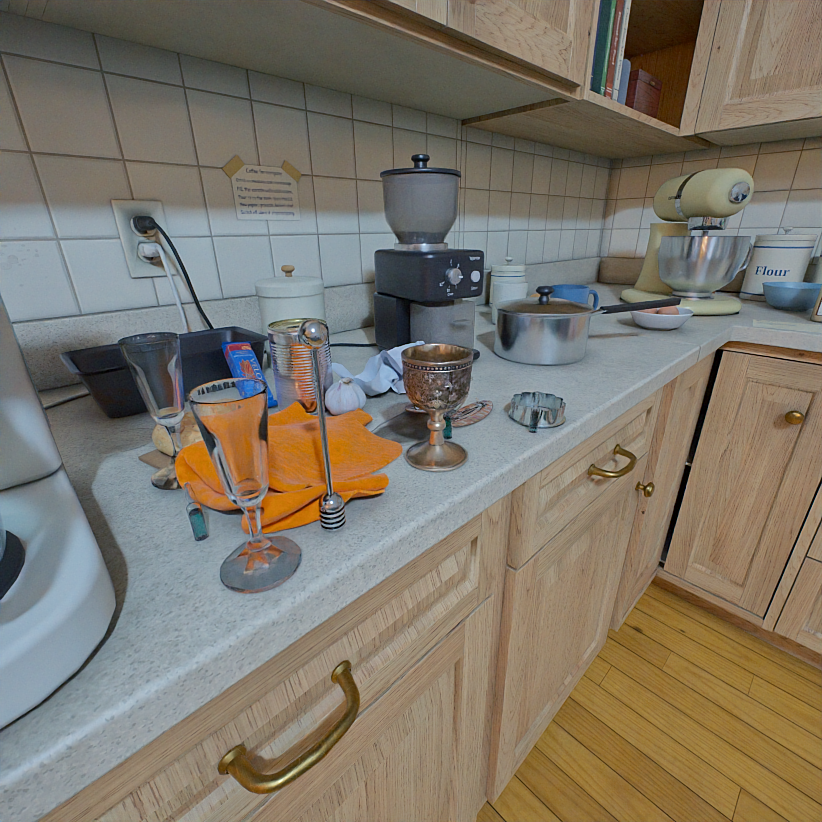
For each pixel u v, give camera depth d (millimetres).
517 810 903
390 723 460
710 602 1346
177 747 278
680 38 1369
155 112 653
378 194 968
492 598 554
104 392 518
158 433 431
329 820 430
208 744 303
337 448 431
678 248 1092
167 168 683
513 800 919
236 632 253
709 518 1216
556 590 729
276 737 352
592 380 658
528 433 491
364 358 783
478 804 808
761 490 1102
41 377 634
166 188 689
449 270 644
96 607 235
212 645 245
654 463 976
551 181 1415
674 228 1231
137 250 680
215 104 704
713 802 913
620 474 663
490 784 796
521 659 697
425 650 469
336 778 416
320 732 379
